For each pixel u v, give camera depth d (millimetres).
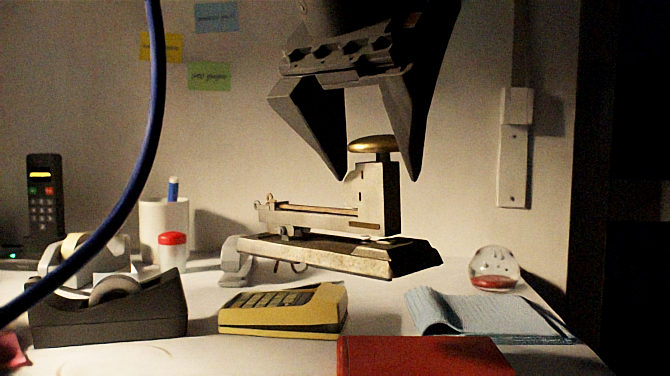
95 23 1016
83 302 618
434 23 361
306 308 603
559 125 973
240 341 601
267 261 964
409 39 345
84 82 1029
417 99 357
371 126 998
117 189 1046
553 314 696
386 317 681
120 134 1035
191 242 1046
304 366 539
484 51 969
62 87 1034
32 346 584
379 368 487
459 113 983
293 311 605
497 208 996
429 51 340
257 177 1023
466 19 966
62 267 233
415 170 376
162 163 1034
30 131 1047
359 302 739
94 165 1045
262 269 909
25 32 1028
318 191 1017
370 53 327
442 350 528
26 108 1043
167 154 1032
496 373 479
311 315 601
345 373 478
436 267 930
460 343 546
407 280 849
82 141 1042
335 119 407
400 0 348
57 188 927
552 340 595
